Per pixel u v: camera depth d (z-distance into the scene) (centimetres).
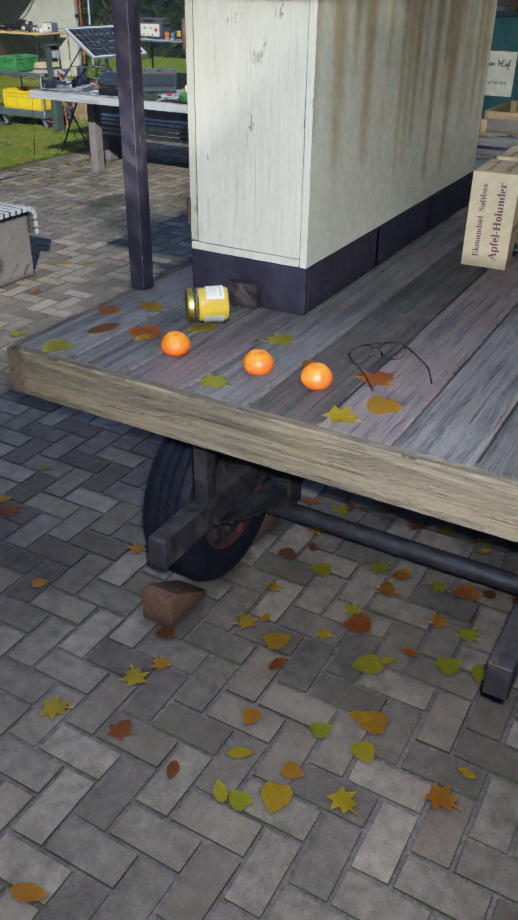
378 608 262.5
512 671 156.6
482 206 225.4
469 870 186.3
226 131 187.1
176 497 236.7
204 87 185.1
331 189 193.1
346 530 243.0
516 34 337.0
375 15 189.1
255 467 222.1
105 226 646.2
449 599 266.4
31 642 247.9
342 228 204.5
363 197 210.8
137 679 234.8
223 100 184.2
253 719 222.7
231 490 213.0
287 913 177.4
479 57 262.1
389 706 227.7
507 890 182.3
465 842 192.5
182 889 181.7
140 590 268.7
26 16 1495.5
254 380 167.4
